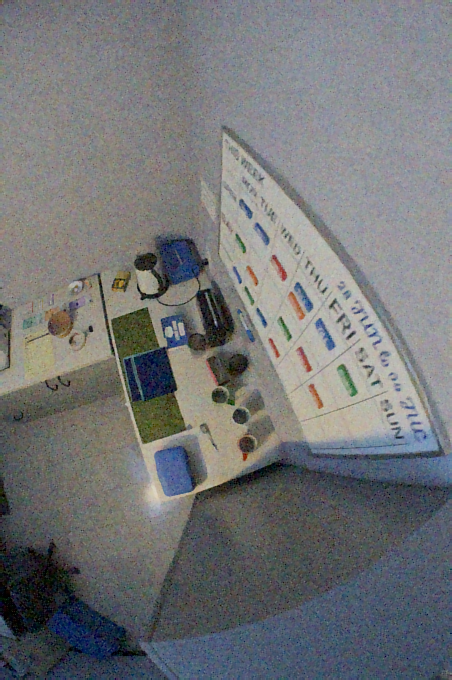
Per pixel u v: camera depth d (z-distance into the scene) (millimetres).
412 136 166
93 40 414
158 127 851
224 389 1126
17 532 1420
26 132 613
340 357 448
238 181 600
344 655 104
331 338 456
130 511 1647
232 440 1096
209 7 281
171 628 164
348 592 162
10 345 1269
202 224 1166
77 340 1291
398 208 234
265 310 749
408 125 162
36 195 876
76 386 1527
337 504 409
